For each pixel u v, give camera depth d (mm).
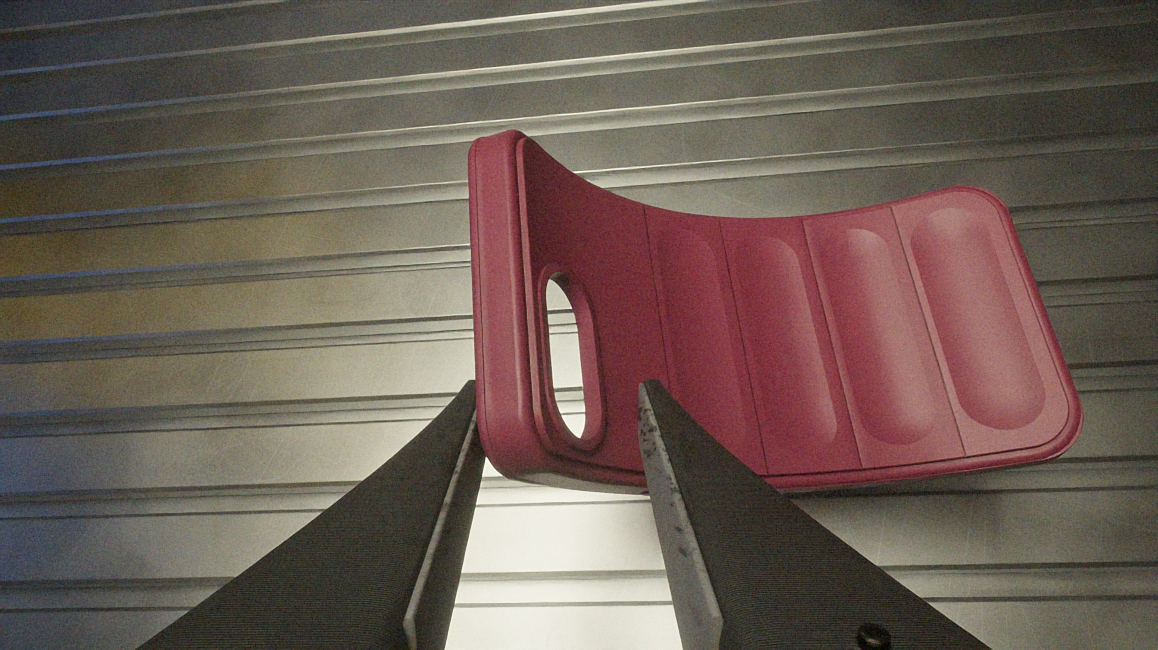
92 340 310
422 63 354
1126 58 303
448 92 344
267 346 310
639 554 242
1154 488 231
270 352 294
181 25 390
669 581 111
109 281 330
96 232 334
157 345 314
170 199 337
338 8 379
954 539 232
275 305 304
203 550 262
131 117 376
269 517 264
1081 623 217
